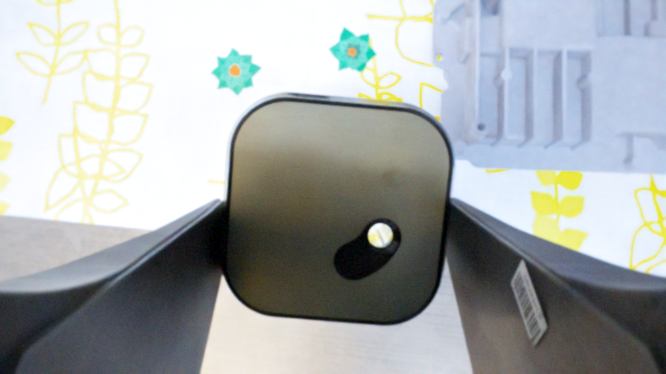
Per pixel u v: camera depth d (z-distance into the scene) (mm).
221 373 294
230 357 294
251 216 129
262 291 131
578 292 72
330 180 128
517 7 273
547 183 298
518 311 92
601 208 295
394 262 131
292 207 129
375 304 132
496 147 292
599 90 280
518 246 93
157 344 94
